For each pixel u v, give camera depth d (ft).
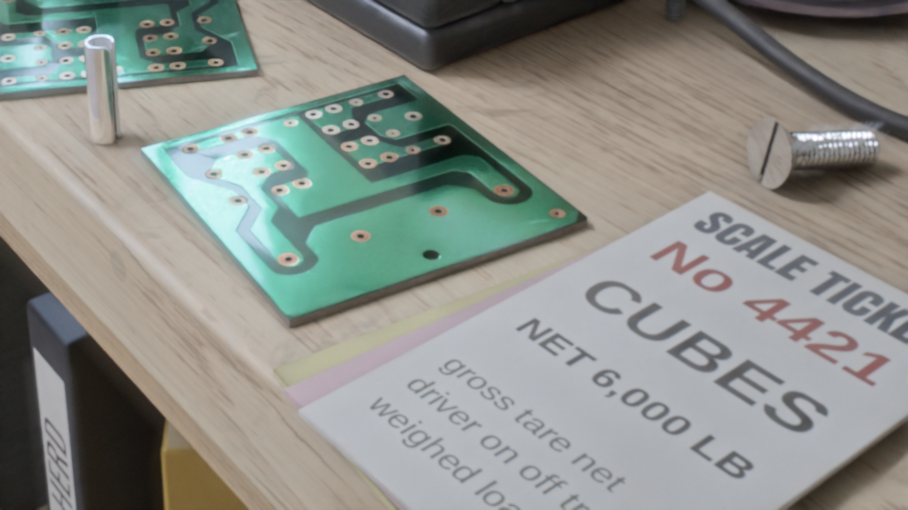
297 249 1.170
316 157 1.291
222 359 1.102
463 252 1.159
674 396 0.990
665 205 1.221
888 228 1.182
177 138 1.342
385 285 1.124
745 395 0.988
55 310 2.686
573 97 1.385
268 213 1.216
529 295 1.092
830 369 1.009
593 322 1.062
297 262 1.154
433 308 1.101
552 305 1.081
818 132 1.246
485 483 0.924
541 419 0.974
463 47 1.441
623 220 1.204
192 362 1.150
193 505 2.395
